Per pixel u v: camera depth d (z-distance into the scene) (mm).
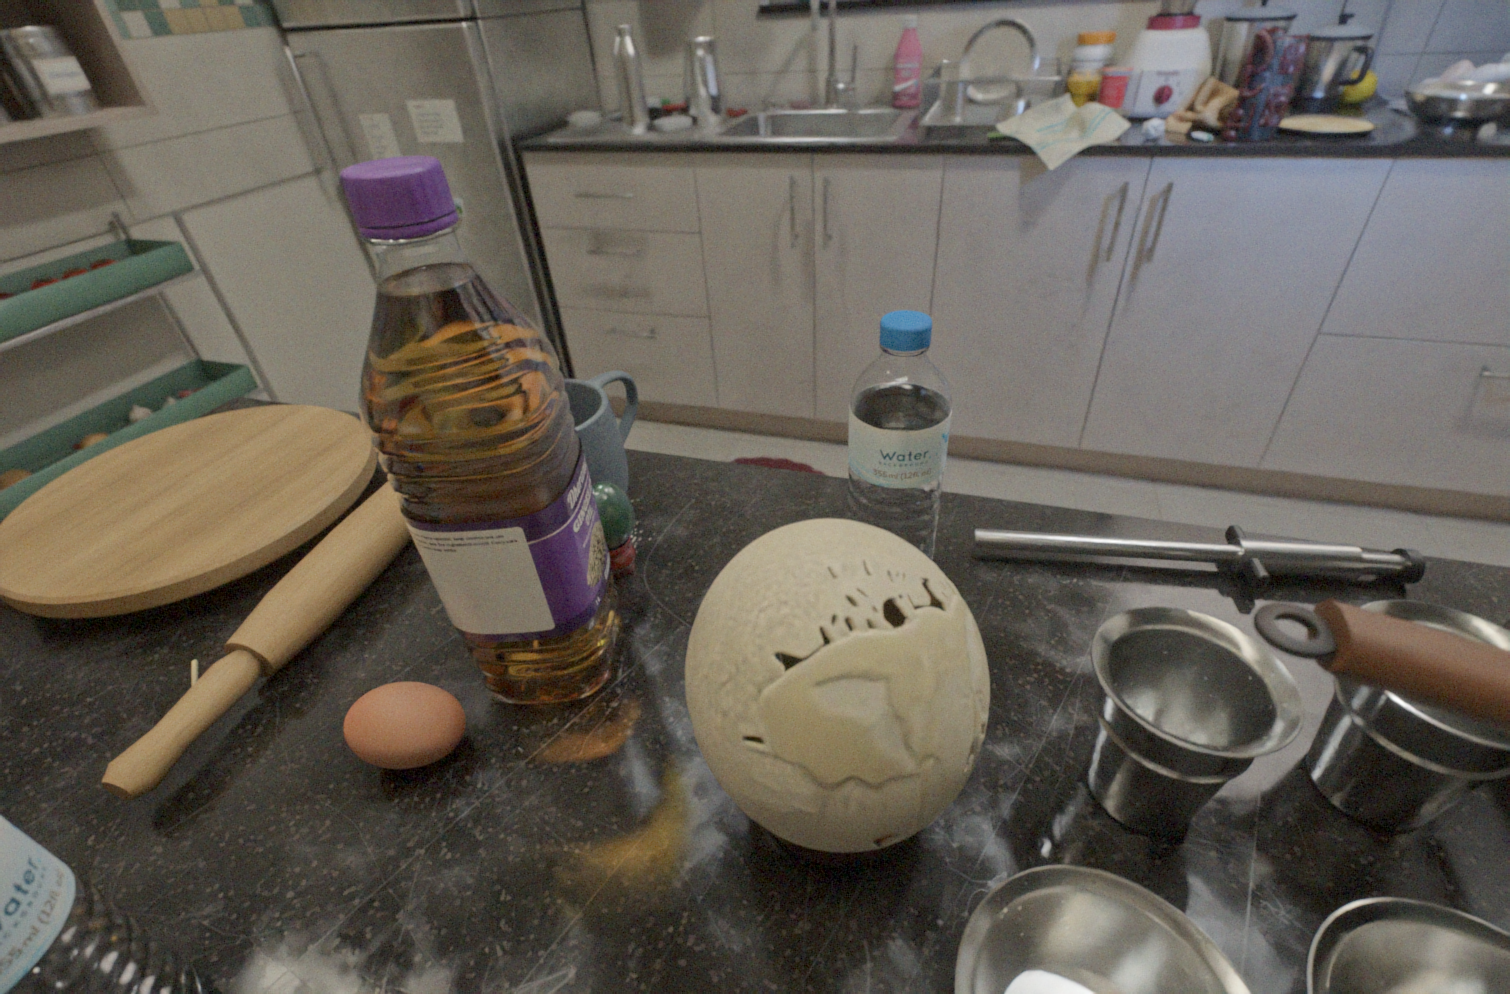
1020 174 1567
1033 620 425
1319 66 1583
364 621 456
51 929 222
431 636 442
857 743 230
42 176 1471
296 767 371
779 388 2087
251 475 540
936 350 1868
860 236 1754
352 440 575
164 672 430
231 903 316
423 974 289
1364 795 308
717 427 2301
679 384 2190
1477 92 1423
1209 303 1603
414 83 1839
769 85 2146
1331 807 324
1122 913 260
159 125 1658
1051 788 339
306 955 297
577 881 316
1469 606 416
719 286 1952
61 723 403
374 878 322
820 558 247
